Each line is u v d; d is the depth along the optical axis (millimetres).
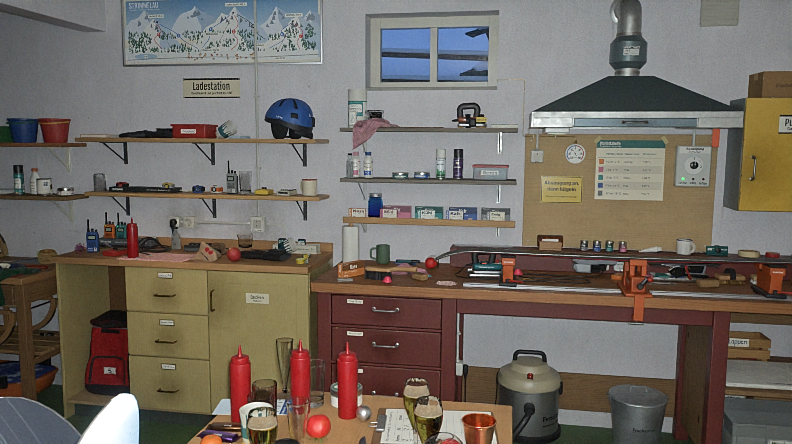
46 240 3940
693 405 3109
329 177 3587
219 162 3688
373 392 3074
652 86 2966
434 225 3373
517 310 2924
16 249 3983
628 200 3307
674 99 2906
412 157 3494
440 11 3379
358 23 3460
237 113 3636
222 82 3626
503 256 2886
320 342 3095
